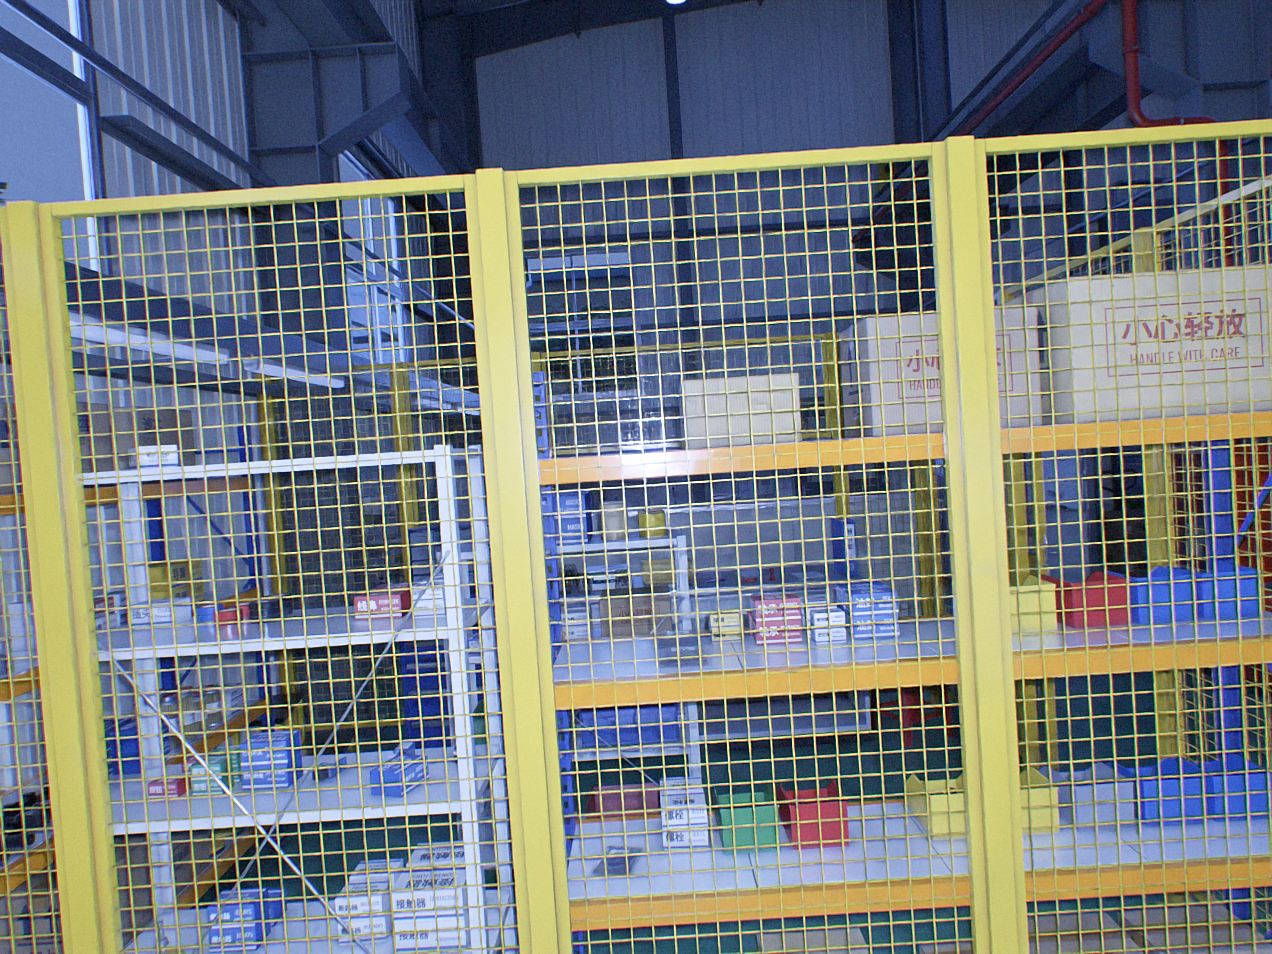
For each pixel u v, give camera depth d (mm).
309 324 5644
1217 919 2430
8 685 2498
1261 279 2059
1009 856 1965
